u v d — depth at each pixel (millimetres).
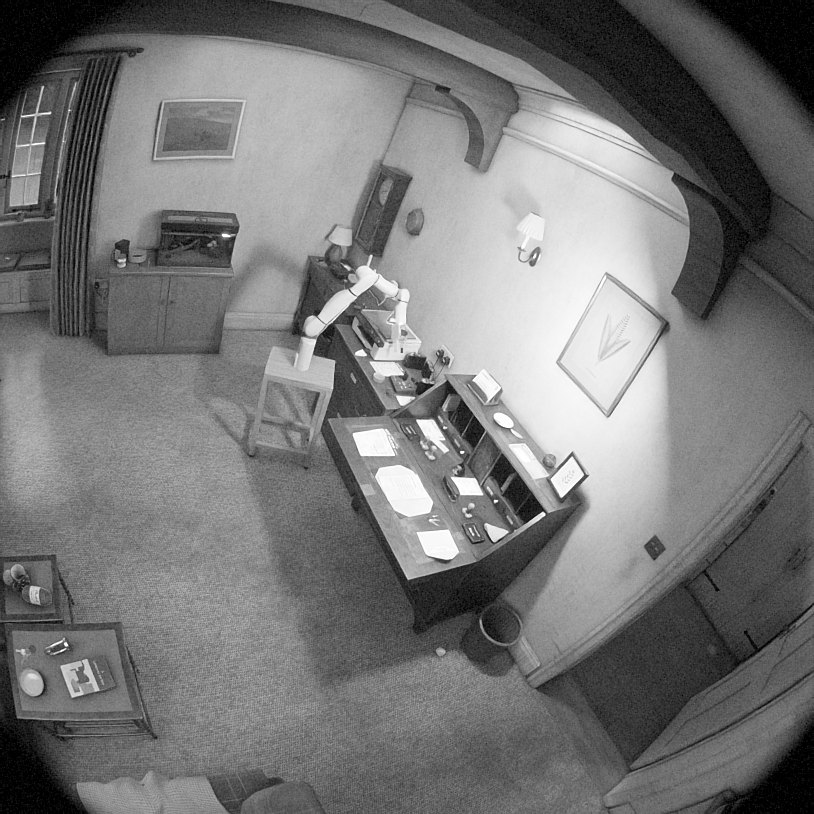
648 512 1816
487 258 2622
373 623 2410
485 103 2203
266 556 2499
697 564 1782
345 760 1729
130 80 2124
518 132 2267
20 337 2898
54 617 1317
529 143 2238
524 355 2432
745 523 2956
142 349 3343
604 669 2579
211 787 1000
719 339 1500
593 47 579
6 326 2905
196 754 1482
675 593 3372
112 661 1237
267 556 2501
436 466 2410
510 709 2202
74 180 2348
